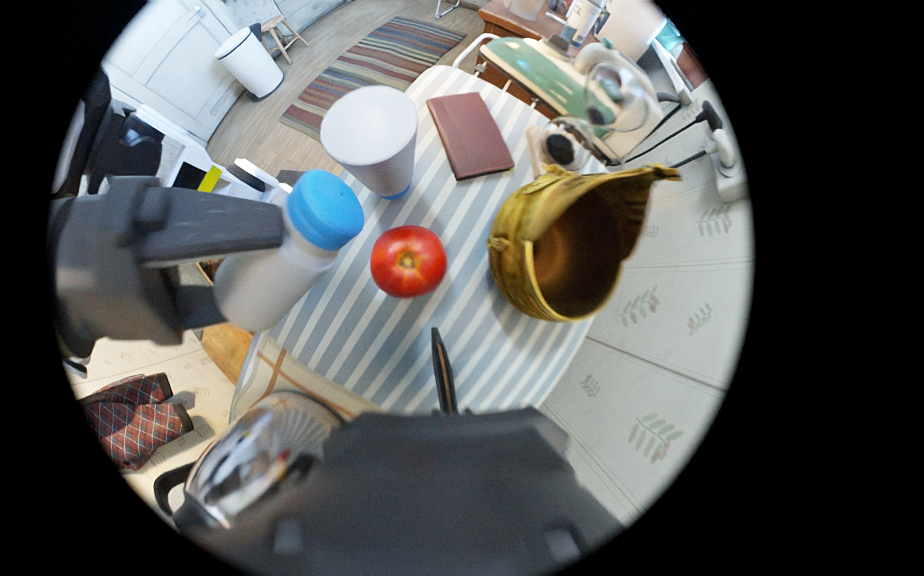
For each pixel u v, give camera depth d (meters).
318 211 0.082
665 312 0.122
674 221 0.138
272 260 0.089
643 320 0.158
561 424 0.195
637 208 0.083
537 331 0.202
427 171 0.223
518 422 0.066
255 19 0.787
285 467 0.103
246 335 0.668
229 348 0.673
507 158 0.204
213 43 0.673
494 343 0.206
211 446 0.088
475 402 0.203
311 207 0.081
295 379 0.221
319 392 0.218
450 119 0.213
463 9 1.177
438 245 0.168
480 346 0.207
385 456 0.055
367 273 0.222
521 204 0.134
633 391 0.117
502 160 0.205
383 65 1.169
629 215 0.095
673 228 0.140
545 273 0.196
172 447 0.201
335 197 0.091
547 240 0.195
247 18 0.719
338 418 0.214
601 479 0.066
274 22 0.837
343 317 0.221
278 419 0.152
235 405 0.226
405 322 0.216
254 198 0.498
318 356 0.221
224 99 1.175
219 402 0.537
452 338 0.210
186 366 0.539
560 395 0.238
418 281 0.163
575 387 0.220
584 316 0.115
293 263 0.091
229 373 0.671
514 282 0.137
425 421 0.083
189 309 0.095
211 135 1.297
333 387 0.217
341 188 0.100
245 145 1.231
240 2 0.523
